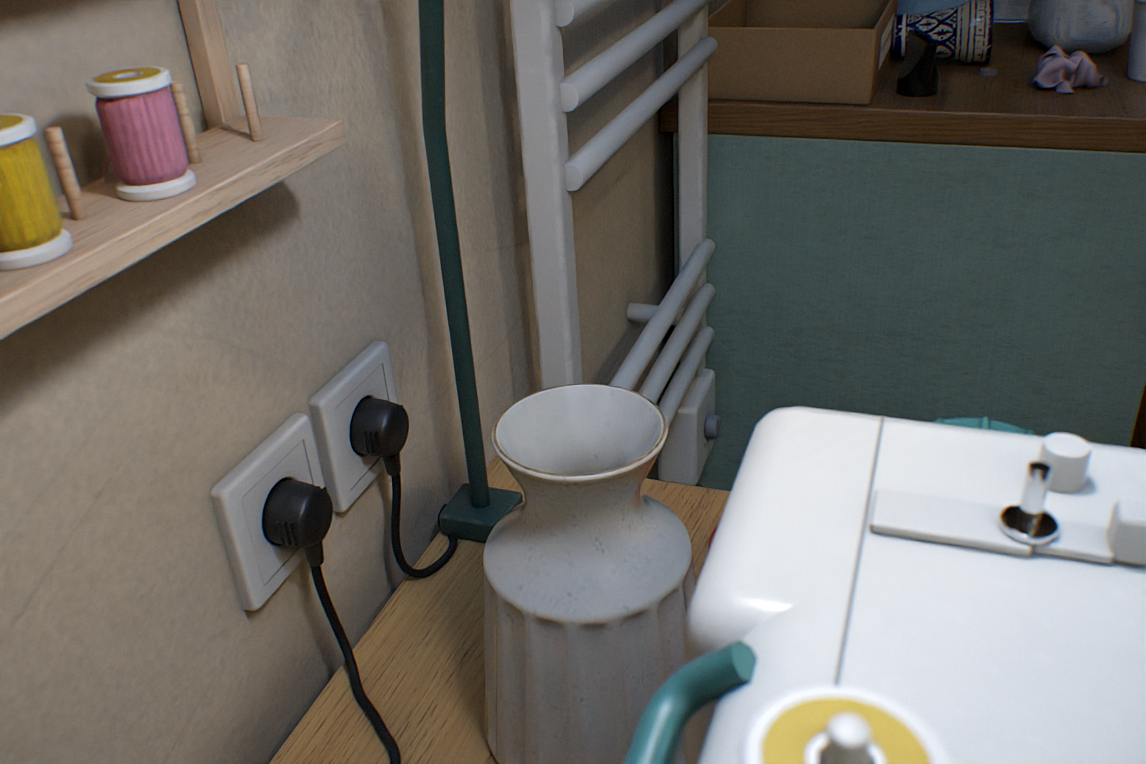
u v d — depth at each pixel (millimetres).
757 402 1413
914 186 1200
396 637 663
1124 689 211
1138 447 2113
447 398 794
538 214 775
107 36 435
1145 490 268
